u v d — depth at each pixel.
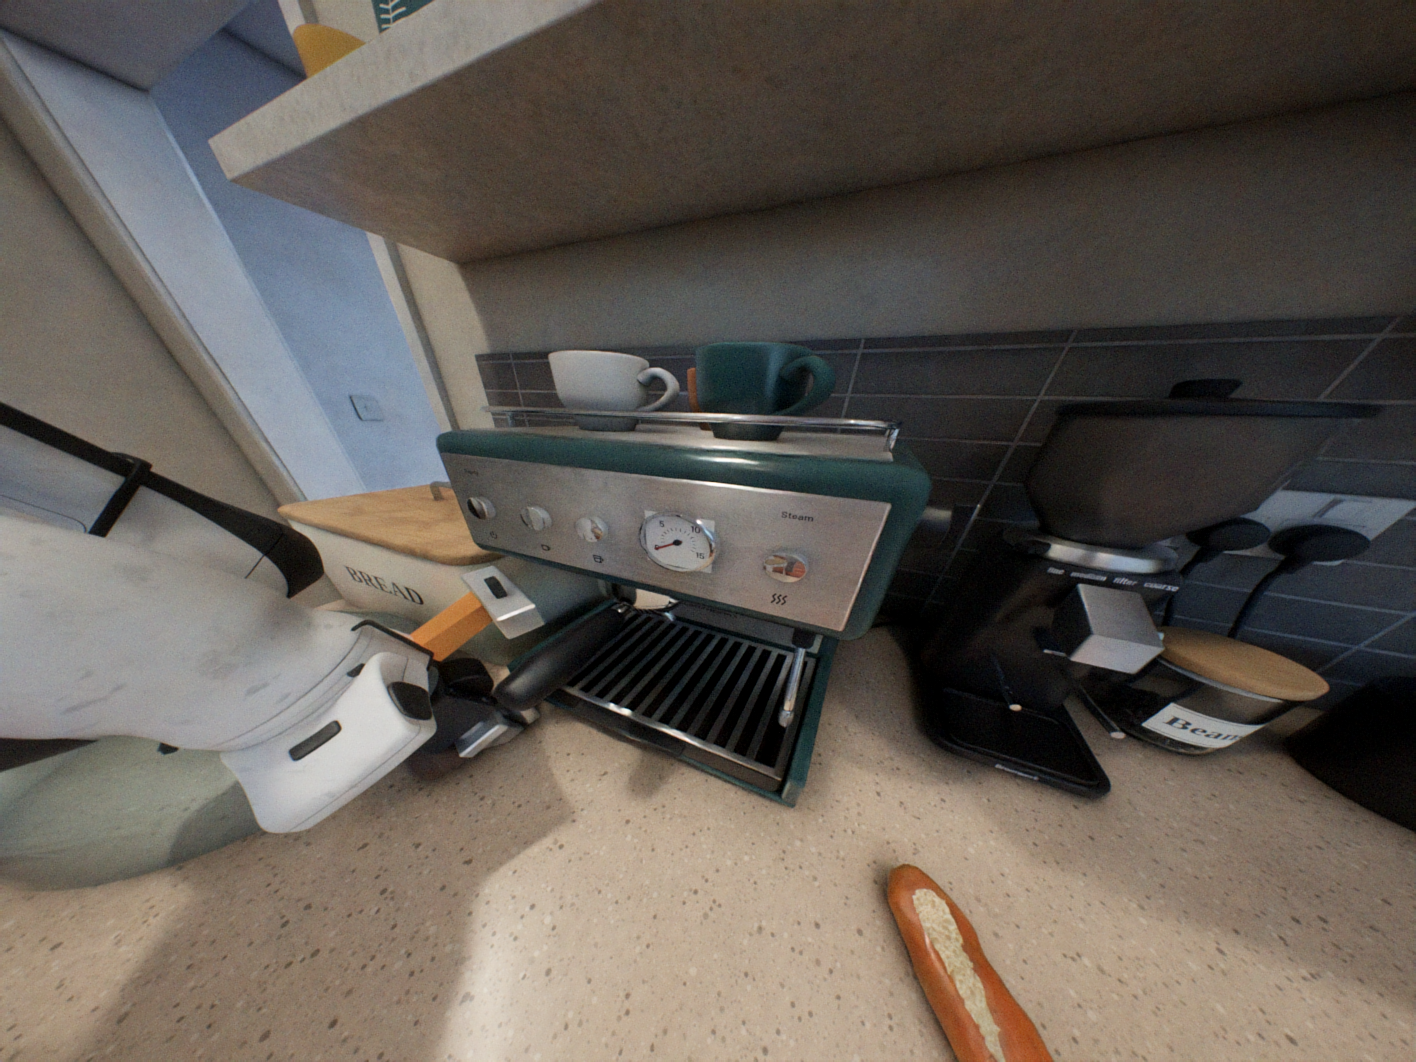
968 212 0.283
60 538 0.126
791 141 0.249
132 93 0.729
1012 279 0.292
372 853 0.215
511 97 0.221
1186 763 0.291
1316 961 0.184
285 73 1.024
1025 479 0.351
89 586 0.122
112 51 0.654
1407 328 0.229
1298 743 0.297
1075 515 0.254
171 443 1.034
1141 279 0.266
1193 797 0.264
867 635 0.448
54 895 0.192
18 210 0.780
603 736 0.297
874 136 0.242
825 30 0.176
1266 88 0.198
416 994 0.164
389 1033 0.154
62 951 0.173
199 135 0.937
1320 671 0.335
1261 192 0.230
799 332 0.370
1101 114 0.218
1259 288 0.248
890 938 0.187
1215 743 0.281
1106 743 0.307
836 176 0.283
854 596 0.143
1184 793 0.267
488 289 0.491
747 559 0.155
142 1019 0.155
